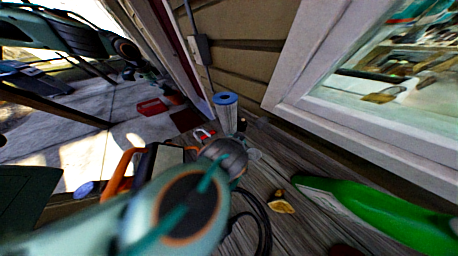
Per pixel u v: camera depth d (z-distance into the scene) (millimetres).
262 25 201
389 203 111
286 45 188
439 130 155
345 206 139
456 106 1369
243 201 247
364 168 239
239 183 276
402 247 181
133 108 2060
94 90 3031
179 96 1850
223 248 197
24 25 158
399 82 423
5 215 211
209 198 64
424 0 712
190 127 1502
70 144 1463
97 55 226
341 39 145
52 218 344
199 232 51
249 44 266
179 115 1744
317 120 238
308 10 141
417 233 96
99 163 1193
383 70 1755
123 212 55
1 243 193
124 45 248
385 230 115
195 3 313
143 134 1486
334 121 227
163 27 932
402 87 205
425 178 155
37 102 1048
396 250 179
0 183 227
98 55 228
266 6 178
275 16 177
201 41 350
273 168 298
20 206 230
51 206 355
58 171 312
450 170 146
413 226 96
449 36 877
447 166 158
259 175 287
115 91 2828
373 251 181
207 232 53
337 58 162
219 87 570
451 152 138
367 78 480
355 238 193
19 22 155
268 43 229
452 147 136
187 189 62
